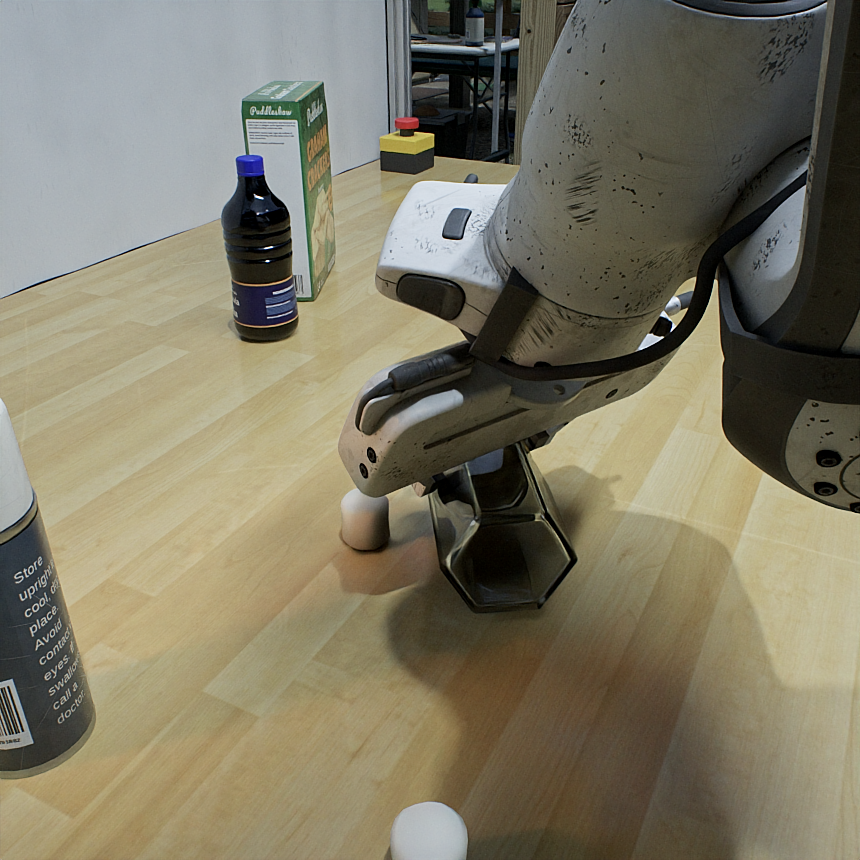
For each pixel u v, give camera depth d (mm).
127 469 608
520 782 380
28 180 907
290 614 475
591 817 365
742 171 299
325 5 1276
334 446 636
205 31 1076
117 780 382
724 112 272
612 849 352
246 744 398
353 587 495
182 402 698
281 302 786
